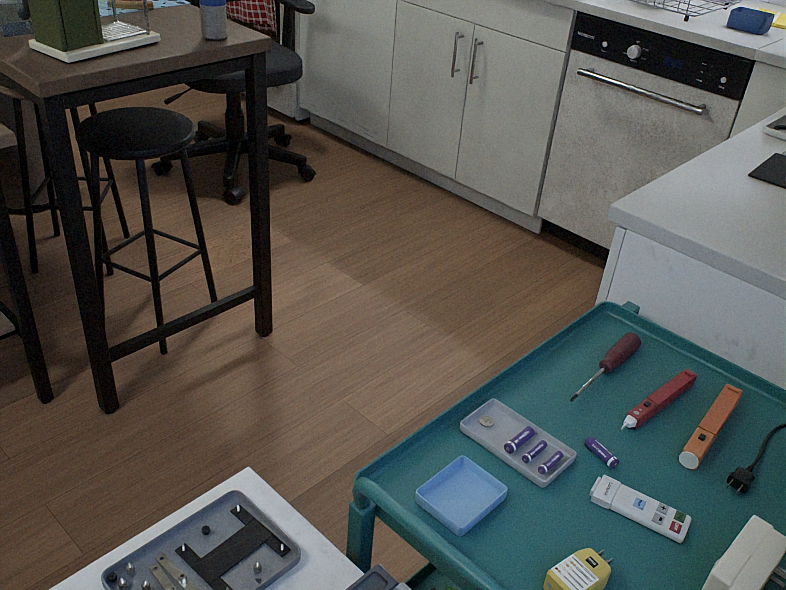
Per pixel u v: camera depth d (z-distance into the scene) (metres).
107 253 2.240
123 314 2.407
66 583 0.788
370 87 3.293
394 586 0.638
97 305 1.852
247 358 2.275
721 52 2.219
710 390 1.121
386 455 0.942
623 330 1.229
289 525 0.868
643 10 2.404
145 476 1.878
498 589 0.724
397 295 2.605
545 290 2.698
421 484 0.932
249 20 3.497
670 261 1.225
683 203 1.287
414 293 2.623
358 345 2.364
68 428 1.991
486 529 0.884
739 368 1.135
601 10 2.401
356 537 0.890
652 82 2.402
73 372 2.169
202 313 2.130
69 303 2.434
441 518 0.880
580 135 2.657
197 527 0.854
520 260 2.854
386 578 0.641
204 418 2.057
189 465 1.917
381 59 3.185
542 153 2.786
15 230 2.770
